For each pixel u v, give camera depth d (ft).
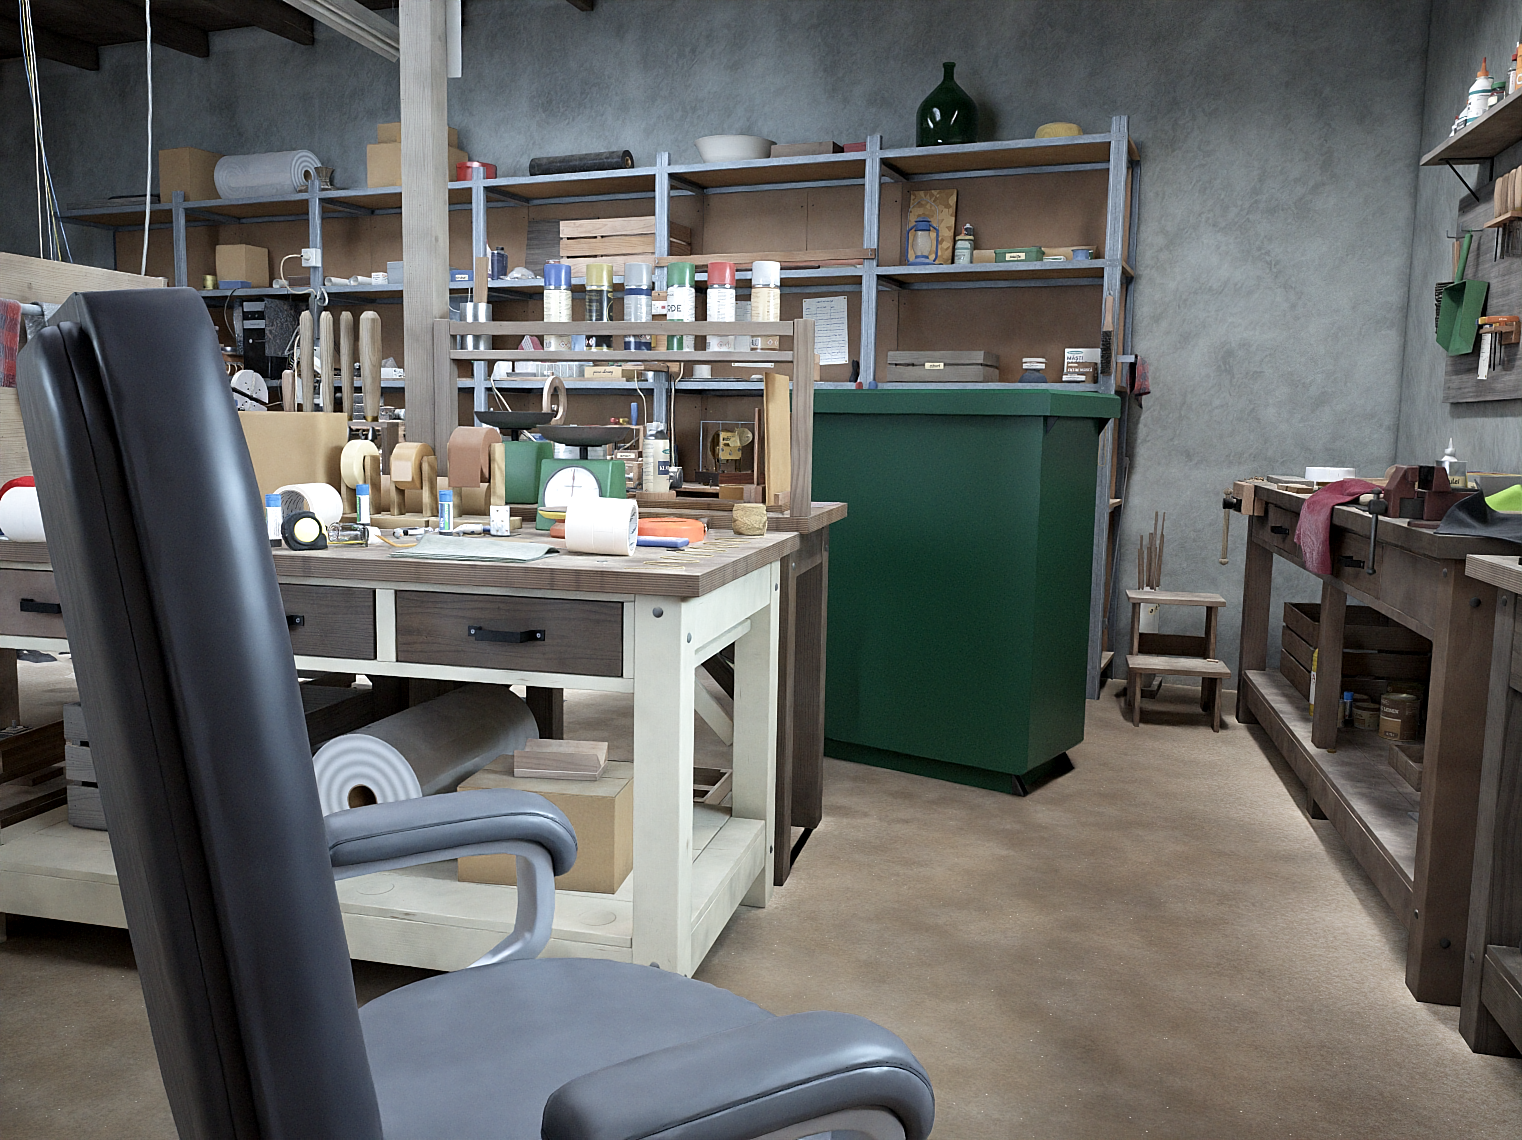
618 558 6.887
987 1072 6.616
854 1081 2.641
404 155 9.352
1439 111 14.248
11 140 24.750
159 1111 6.106
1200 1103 6.350
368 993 7.391
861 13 17.565
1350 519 9.162
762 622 8.562
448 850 4.253
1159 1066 6.711
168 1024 2.486
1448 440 13.388
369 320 9.869
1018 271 16.037
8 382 8.128
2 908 7.693
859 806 11.177
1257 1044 6.971
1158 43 16.036
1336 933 8.536
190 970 2.137
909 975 7.765
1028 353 17.002
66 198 24.292
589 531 6.879
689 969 6.871
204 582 2.093
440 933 6.973
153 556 2.058
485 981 4.185
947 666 11.784
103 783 3.016
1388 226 15.192
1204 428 16.277
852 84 17.720
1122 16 16.178
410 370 9.534
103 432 2.067
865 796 11.480
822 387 16.801
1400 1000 7.544
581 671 6.587
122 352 2.092
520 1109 3.423
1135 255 16.355
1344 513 9.354
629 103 19.170
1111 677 16.996
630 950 6.705
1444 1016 7.347
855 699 12.428
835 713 12.585
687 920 6.785
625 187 18.746
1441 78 14.229
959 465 11.533
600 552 6.983
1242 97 15.702
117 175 23.680
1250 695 13.951
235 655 2.113
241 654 2.119
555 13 19.534
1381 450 15.467
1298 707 12.581
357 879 7.463
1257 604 14.416
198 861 2.126
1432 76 14.582
